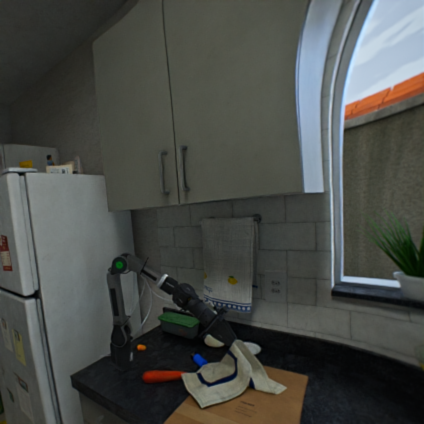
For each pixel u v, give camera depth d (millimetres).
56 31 1482
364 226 1726
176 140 875
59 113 1858
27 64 1770
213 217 1168
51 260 1115
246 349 888
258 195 724
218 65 742
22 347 1130
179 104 848
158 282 976
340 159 887
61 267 1148
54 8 1337
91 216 1259
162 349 1159
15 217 1010
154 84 901
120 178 1074
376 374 852
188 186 868
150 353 1136
